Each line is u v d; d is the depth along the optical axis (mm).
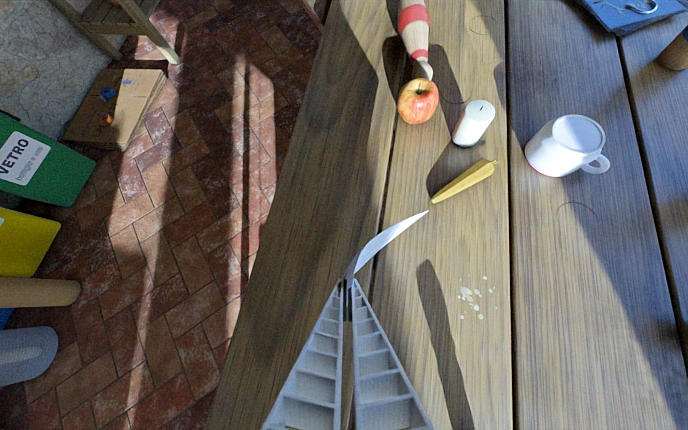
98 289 1266
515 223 413
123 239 1346
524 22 556
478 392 343
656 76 475
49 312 1254
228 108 1577
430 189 449
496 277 389
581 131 389
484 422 332
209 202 1366
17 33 1394
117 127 1562
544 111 477
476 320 373
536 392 336
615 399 325
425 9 517
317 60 587
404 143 487
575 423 322
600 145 377
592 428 318
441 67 539
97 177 1507
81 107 1658
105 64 1832
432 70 501
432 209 437
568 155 384
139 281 1255
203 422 1021
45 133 1568
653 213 400
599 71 493
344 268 419
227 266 1231
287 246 443
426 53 507
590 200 412
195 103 1626
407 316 385
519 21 559
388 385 88
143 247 1317
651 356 336
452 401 343
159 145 1538
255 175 1389
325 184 476
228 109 1574
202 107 1604
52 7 1514
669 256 373
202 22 1897
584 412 324
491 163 421
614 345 344
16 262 1258
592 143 381
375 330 114
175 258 1278
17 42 1401
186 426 1023
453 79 525
